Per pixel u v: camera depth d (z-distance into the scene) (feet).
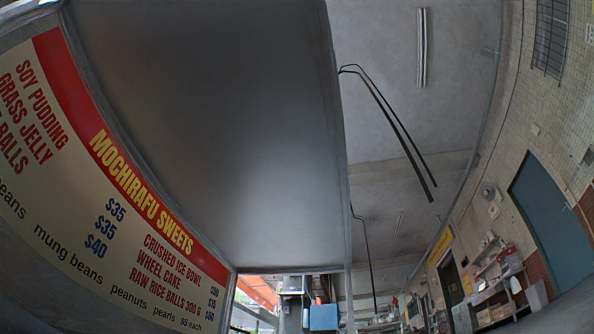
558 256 4.191
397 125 11.104
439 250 17.599
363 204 15.714
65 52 1.184
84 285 1.296
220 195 2.430
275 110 1.693
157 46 1.294
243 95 1.609
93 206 1.668
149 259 2.364
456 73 8.583
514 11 4.575
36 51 0.802
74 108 1.445
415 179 13.785
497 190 9.181
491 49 6.653
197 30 1.244
